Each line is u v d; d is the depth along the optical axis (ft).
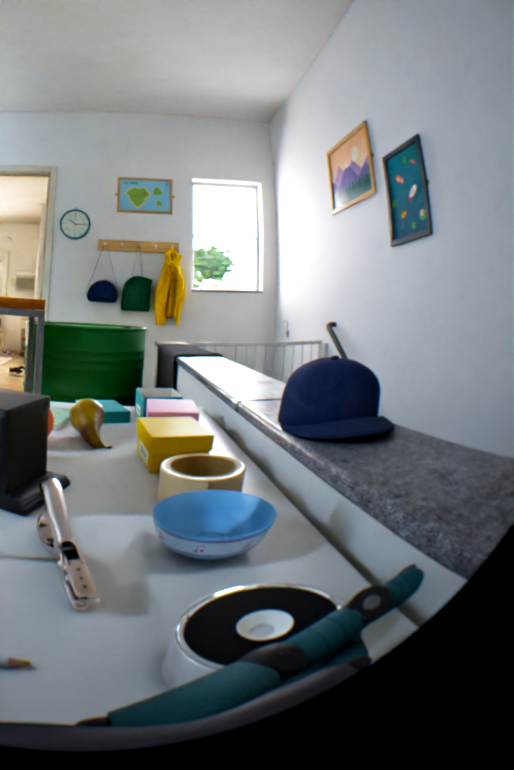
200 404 3.610
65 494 1.437
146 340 11.504
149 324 11.572
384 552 0.655
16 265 29.947
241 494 1.134
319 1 6.543
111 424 2.572
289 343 7.934
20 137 12.756
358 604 0.195
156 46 9.099
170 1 7.464
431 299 4.508
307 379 1.675
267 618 0.465
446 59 3.800
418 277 4.904
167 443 1.701
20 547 0.996
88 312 11.751
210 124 12.393
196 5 7.478
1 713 0.272
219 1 7.241
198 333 11.424
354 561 0.779
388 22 5.157
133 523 1.196
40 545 1.021
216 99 11.287
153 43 8.992
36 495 1.307
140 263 11.869
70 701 0.339
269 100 10.907
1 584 0.781
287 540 0.951
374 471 0.964
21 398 1.470
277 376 10.577
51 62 10.080
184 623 0.490
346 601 0.521
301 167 9.846
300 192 9.930
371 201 6.458
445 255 4.245
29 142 12.706
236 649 0.378
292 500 1.396
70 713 0.295
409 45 4.692
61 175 12.456
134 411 2.964
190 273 11.717
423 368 4.439
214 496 1.171
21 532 1.095
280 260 11.251
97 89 11.349
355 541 0.832
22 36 8.986
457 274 3.932
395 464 0.965
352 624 0.169
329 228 8.234
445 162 4.216
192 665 0.362
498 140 2.962
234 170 12.105
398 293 5.436
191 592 0.752
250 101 11.132
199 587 0.772
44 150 12.626
